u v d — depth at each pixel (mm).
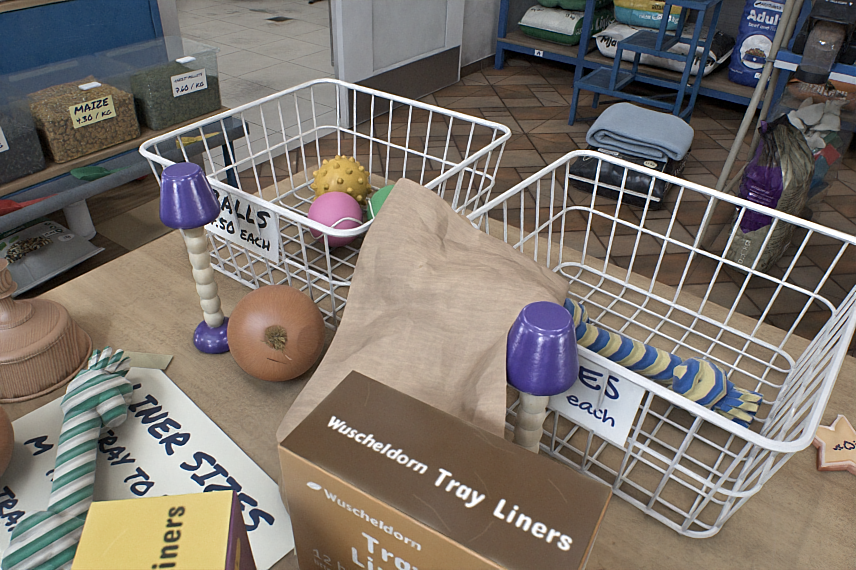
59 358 503
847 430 482
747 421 457
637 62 3060
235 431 475
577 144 2902
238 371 528
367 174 720
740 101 3059
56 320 510
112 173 1450
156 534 224
